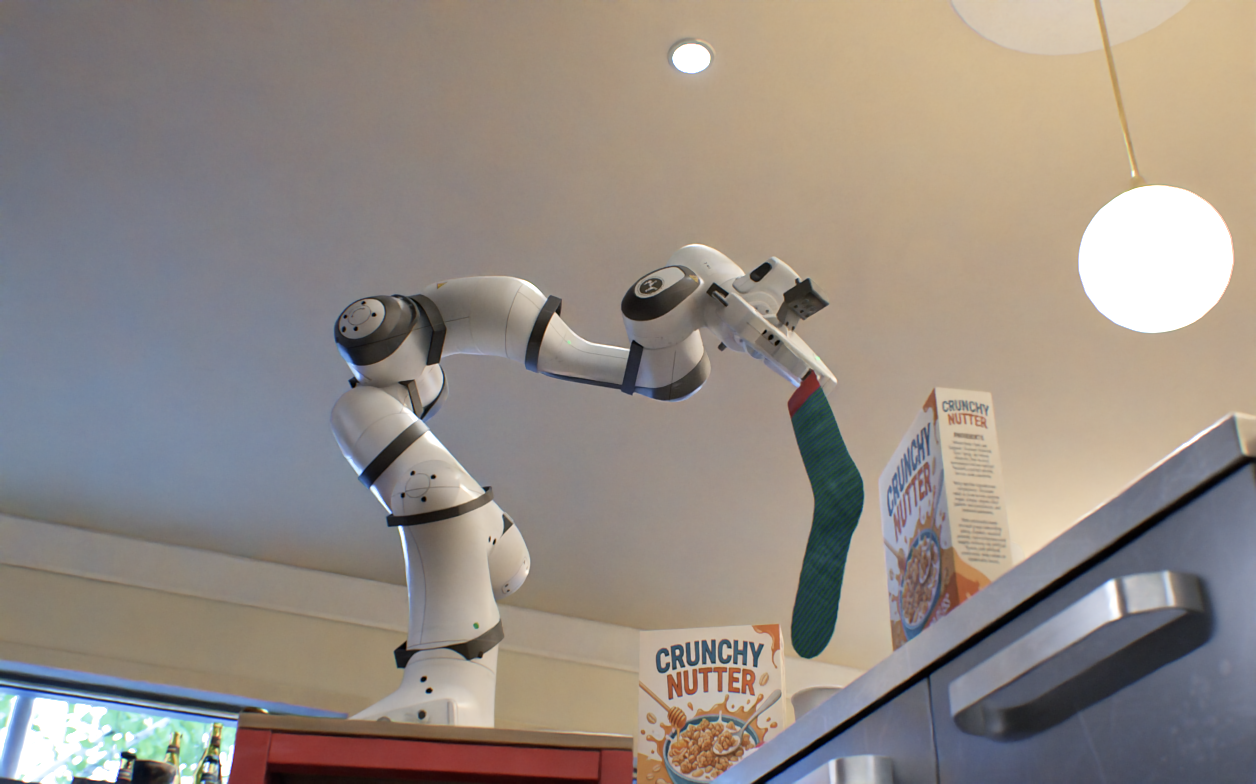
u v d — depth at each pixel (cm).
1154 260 243.3
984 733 121.0
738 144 351.1
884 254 385.7
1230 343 417.1
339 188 367.3
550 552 536.6
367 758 144.6
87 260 394.1
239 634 541.1
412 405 200.3
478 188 366.4
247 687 530.7
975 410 152.7
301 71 333.3
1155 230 243.7
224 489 500.7
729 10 315.7
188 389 447.5
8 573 520.1
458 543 173.8
